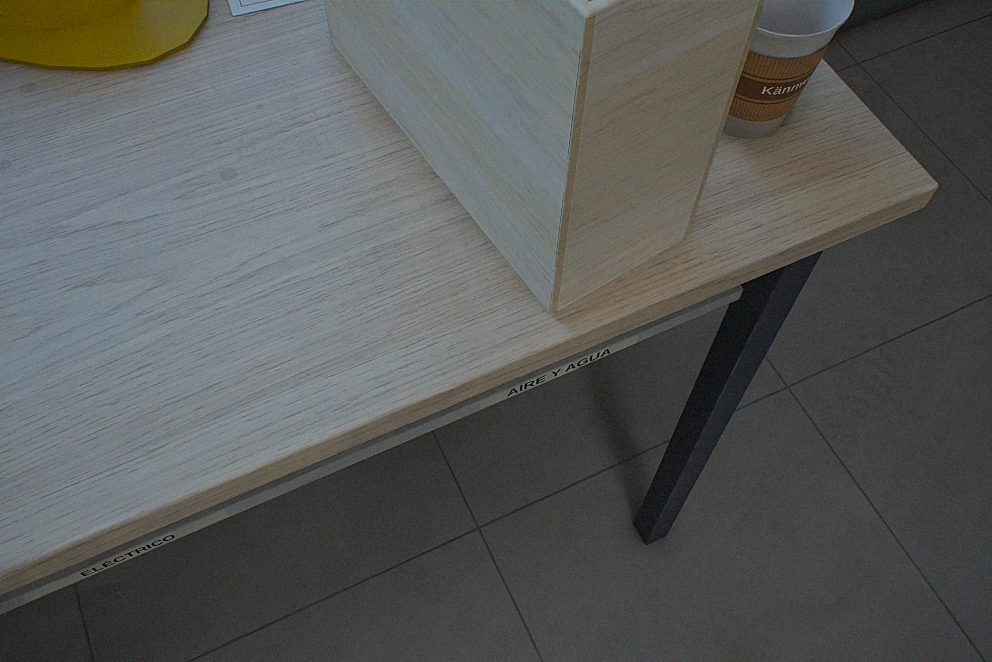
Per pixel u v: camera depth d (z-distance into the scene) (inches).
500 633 54.38
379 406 22.73
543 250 22.40
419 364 23.35
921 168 26.88
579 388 62.76
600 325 24.06
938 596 55.89
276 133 27.26
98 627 54.30
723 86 20.25
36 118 27.42
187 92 28.05
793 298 33.35
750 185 26.49
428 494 58.73
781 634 54.59
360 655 53.65
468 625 54.59
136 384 22.95
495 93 20.37
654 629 54.63
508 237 24.04
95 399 22.73
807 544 57.40
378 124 27.50
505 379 24.06
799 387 63.03
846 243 69.33
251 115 27.61
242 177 26.39
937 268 68.25
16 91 27.96
